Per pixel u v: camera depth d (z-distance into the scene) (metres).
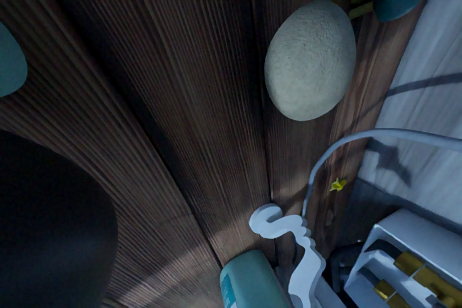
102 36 0.093
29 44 0.087
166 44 0.103
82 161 0.112
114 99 0.104
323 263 0.163
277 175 0.206
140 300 0.199
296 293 0.163
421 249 0.206
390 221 0.242
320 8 0.090
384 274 0.348
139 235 0.156
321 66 0.093
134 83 0.104
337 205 0.344
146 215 0.149
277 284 0.226
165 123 0.121
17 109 0.093
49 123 0.099
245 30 0.117
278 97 0.112
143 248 0.165
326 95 0.104
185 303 0.247
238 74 0.128
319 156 0.229
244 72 0.129
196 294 0.250
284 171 0.209
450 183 0.212
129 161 0.122
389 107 0.237
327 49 0.090
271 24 0.123
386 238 0.310
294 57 0.093
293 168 0.214
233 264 0.239
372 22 0.165
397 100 0.227
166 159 0.133
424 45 0.194
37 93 0.093
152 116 0.115
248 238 0.245
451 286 0.226
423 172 0.229
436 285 0.230
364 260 0.332
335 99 0.111
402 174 0.252
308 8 0.092
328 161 0.246
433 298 0.221
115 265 0.160
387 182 0.275
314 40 0.089
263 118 0.158
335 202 0.331
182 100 0.119
